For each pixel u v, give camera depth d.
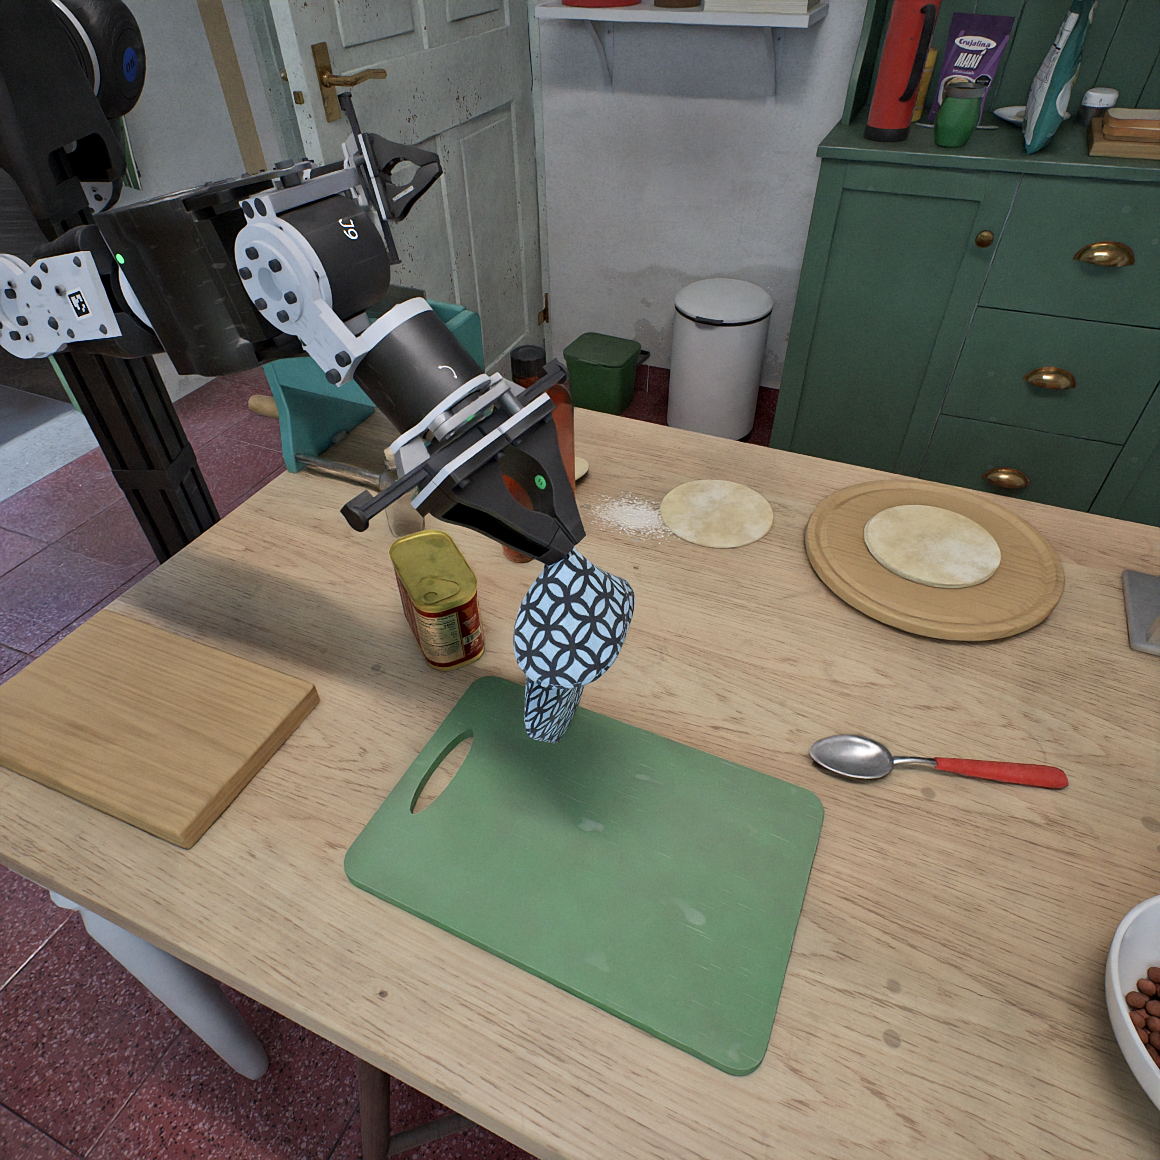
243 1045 1.044
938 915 0.513
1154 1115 0.432
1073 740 0.616
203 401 2.628
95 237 0.422
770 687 0.659
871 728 0.626
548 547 0.409
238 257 0.382
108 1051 1.153
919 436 1.912
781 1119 0.430
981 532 0.771
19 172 0.616
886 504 0.824
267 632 0.716
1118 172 1.444
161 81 2.311
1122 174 1.444
